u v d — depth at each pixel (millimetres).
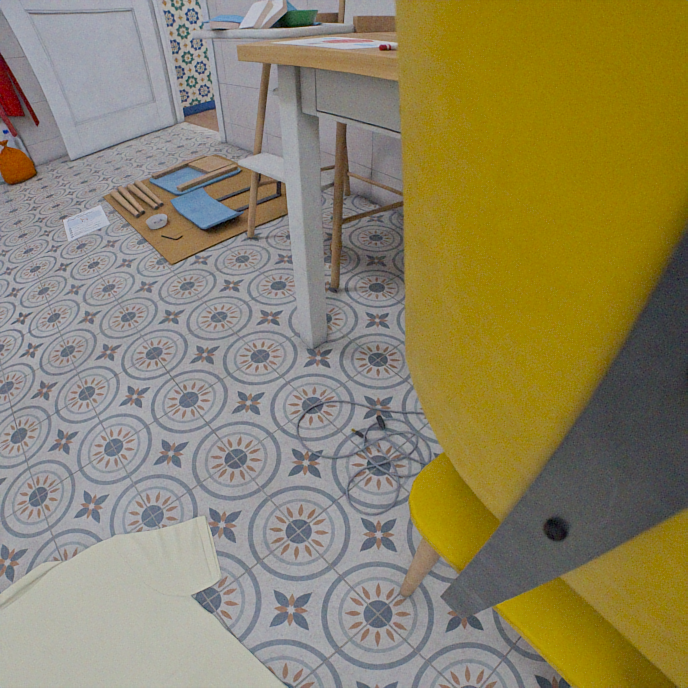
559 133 56
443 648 635
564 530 109
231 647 629
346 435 950
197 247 1495
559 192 63
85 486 835
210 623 656
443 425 166
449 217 101
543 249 73
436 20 69
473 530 352
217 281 1353
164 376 1066
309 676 604
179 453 908
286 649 635
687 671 102
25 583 661
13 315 1260
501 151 70
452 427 157
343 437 946
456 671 606
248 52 598
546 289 78
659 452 66
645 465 70
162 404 1003
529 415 104
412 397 1025
